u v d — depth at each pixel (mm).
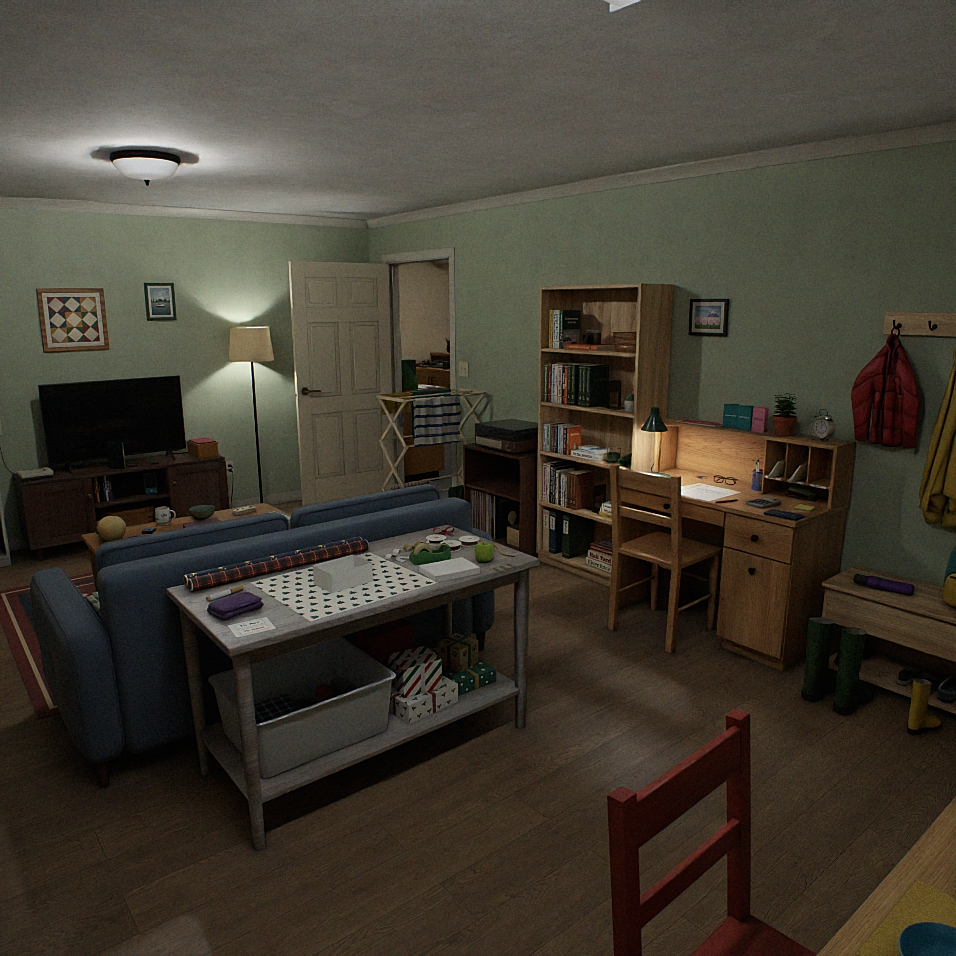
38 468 5043
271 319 6135
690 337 4130
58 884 2138
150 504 5581
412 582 2593
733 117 2961
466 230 5506
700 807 2499
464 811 2492
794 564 3305
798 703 3156
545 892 2133
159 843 2324
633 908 1208
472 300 5571
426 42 2120
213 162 3835
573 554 4806
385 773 2701
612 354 4209
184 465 5466
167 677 2631
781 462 3569
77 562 4957
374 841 2347
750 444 3915
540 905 2085
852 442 3458
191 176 4227
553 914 2052
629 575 4192
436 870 2222
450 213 5606
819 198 3450
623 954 1217
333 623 2294
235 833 2377
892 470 3377
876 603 3177
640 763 2752
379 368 6499
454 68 2360
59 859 2240
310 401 6162
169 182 4409
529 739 2916
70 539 5033
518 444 4873
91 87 2473
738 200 3777
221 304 5850
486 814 2476
